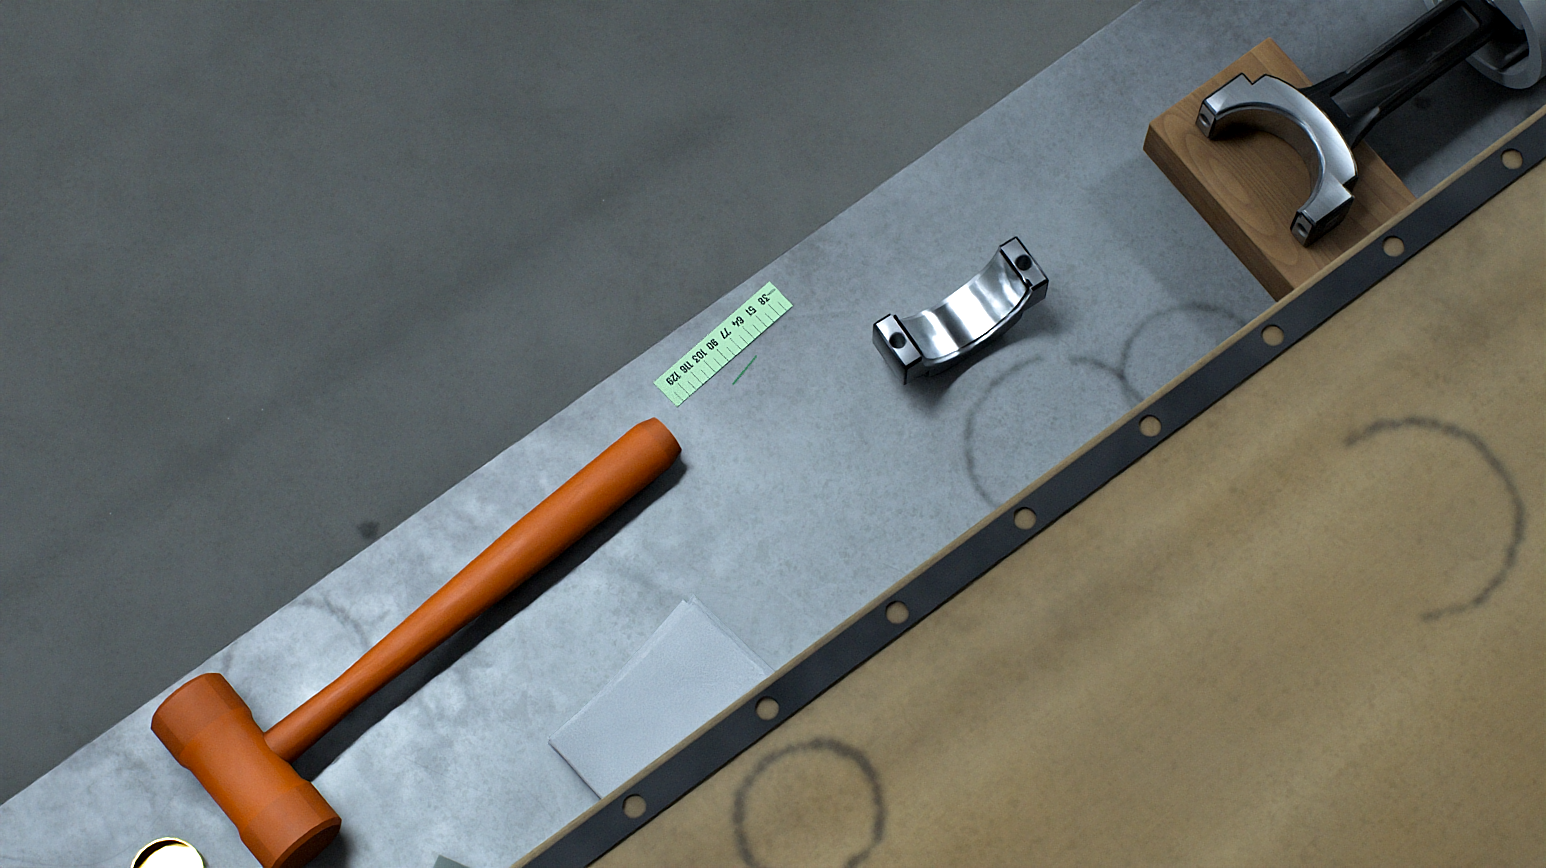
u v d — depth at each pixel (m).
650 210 2.577
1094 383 1.566
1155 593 1.065
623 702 1.511
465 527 1.550
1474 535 1.069
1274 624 1.060
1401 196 1.555
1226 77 1.580
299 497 2.500
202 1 2.656
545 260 2.564
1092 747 1.048
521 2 2.647
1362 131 1.540
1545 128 1.119
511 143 2.602
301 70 2.631
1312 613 1.061
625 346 2.536
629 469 1.526
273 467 2.509
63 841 1.501
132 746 1.516
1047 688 1.055
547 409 2.519
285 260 2.571
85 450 2.519
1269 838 1.035
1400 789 1.040
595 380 2.527
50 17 2.655
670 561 1.540
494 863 1.491
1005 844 1.037
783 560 1.539
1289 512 1.074
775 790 1.046
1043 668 1.058
